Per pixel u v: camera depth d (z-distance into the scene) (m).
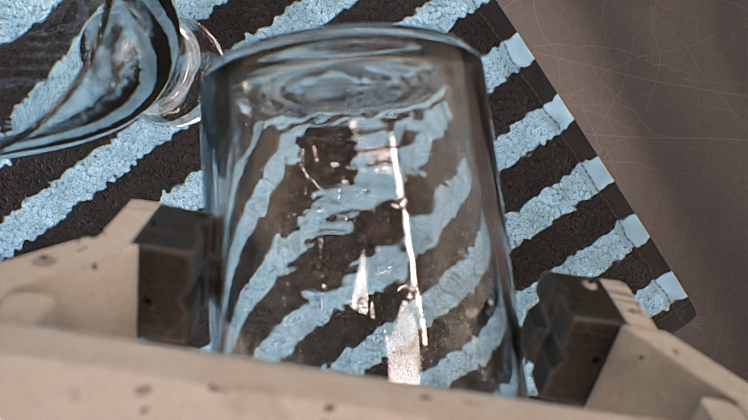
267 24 0.234
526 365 0.259
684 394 0.087
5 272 0.075
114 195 0.238
